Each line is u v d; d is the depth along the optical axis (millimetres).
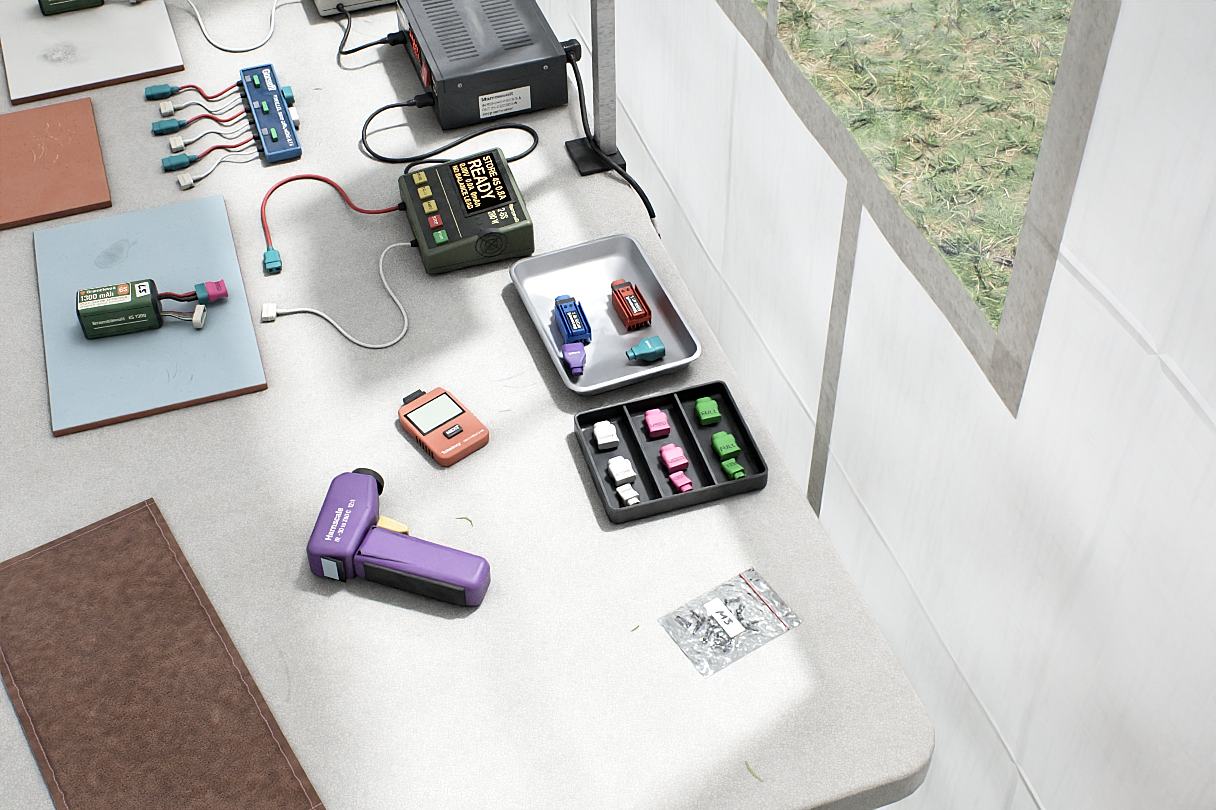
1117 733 1085
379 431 1457
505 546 1362
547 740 1229
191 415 1474
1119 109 891
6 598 1326
